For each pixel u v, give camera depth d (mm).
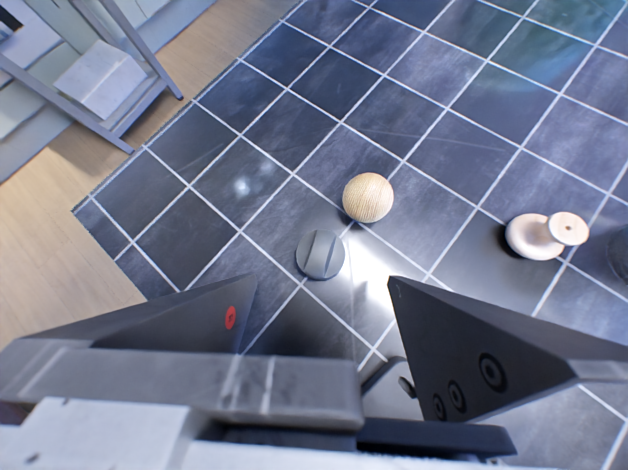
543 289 161
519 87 206
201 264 188
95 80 919
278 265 182
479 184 185
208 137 222
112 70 926
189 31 1316
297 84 230
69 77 937
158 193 210
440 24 234
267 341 168
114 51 955
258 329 171
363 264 177
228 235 193
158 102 1191
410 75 221
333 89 224
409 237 179
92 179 1096
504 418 143
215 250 190
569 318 155
